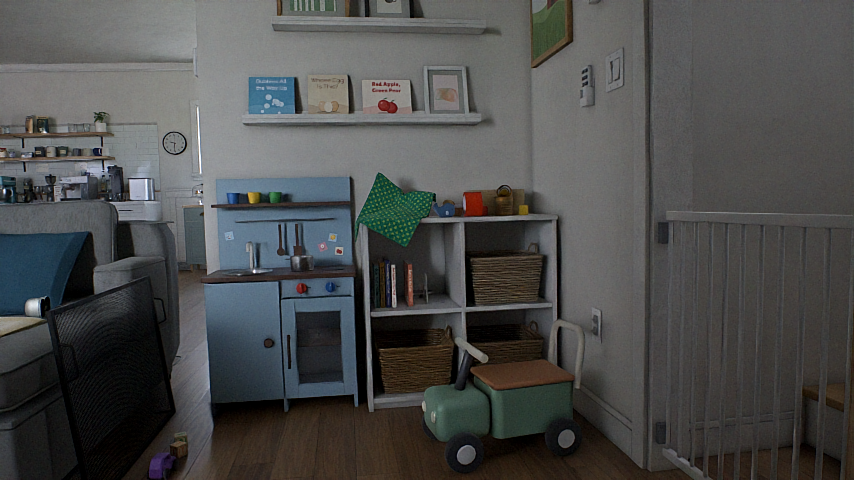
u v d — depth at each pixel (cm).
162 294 242.1
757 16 165.8
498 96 255.1
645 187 159.1
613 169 181.0
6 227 226.0
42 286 205.5
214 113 237.5
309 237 244.2
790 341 174.9
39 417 140.5
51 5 502.7
